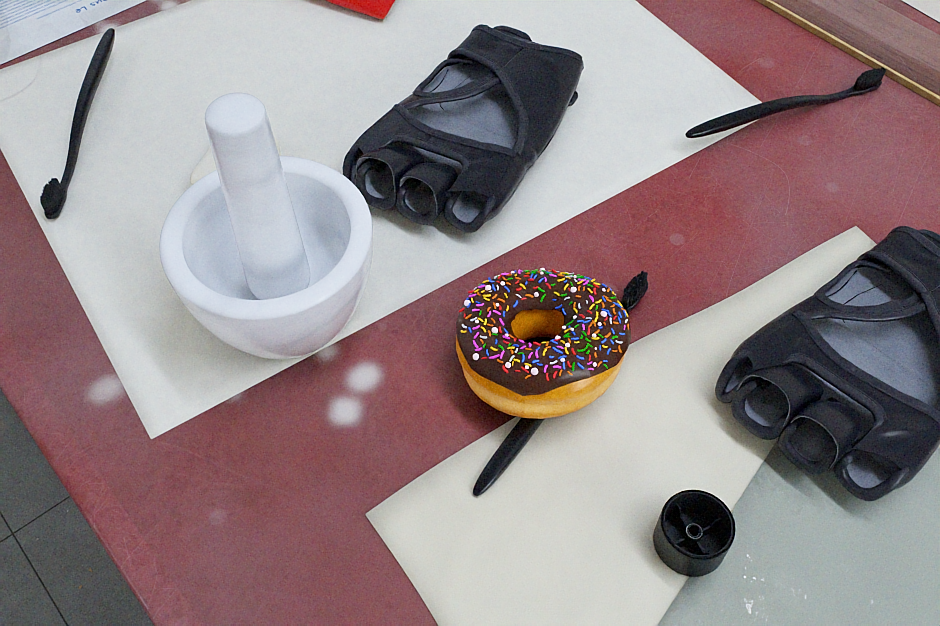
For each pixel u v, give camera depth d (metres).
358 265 0.507
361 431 0.535
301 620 0.471
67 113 0.689
